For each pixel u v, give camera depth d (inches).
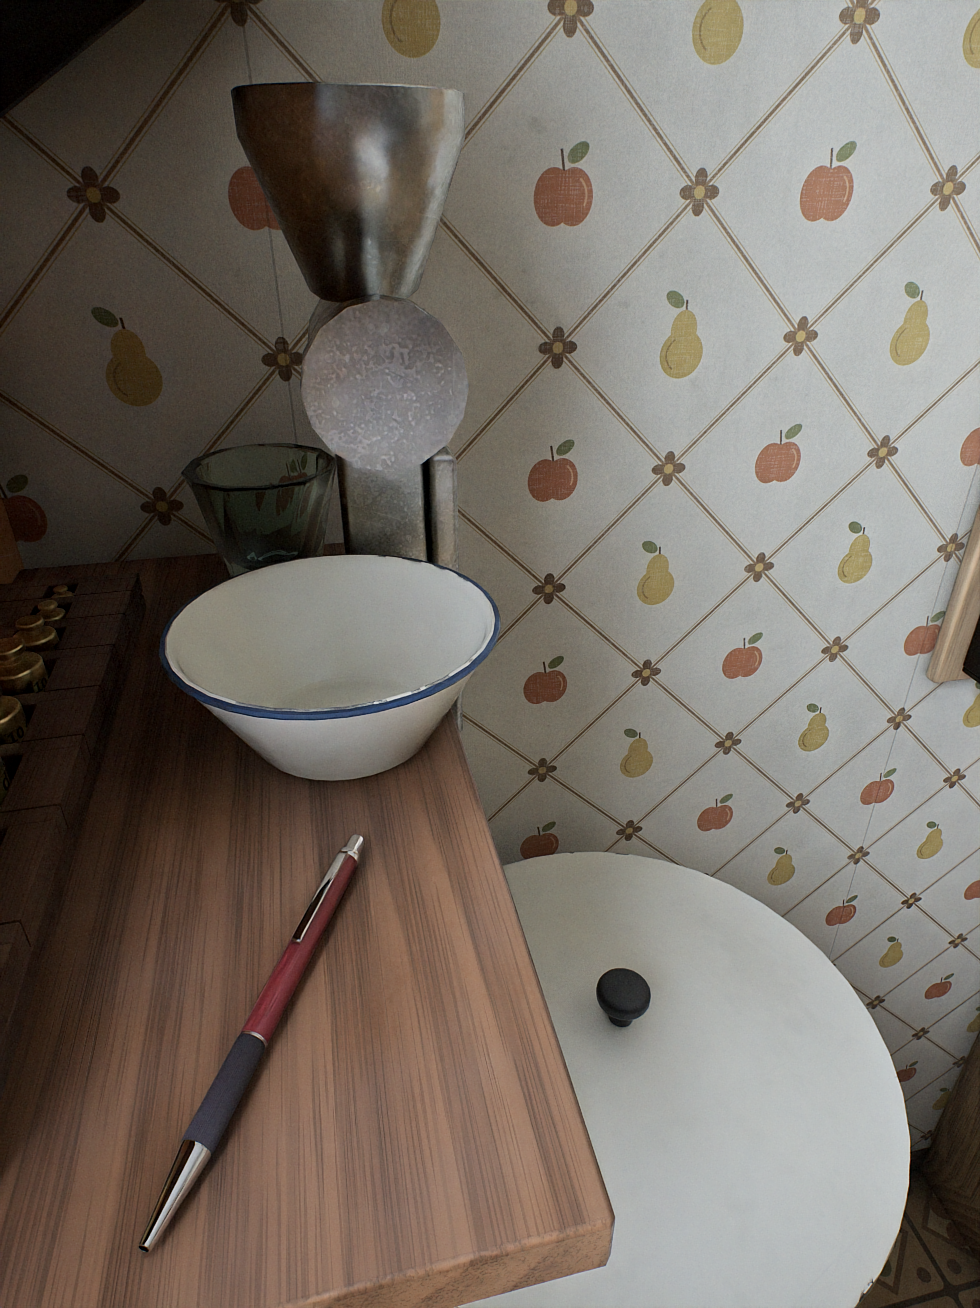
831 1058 20.83
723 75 19.38
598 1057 20.14
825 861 34.54
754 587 26.80
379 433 13.20
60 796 11.86
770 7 18.93
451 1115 8.85
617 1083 19.62
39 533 21.00
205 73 17.24
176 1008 9.97
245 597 15.16
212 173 18.10
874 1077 20.75
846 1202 18.16
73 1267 7.68
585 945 23.11
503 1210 8.06
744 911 25.20
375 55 17.72
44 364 19.18
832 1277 17.09
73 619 16.44
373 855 12.15
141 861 12.06
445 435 13.45
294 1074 9.25
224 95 17.49
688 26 18.75
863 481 25.74
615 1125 18.84
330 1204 8.11
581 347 21.73
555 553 24.56
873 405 24.51
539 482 23.33
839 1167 18.68
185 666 13.12
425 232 13.66
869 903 36.66
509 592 24.87
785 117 20.12
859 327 23.20
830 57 19.71
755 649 28.09
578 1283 16.78
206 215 18.45
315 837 12.48
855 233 21.88
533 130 19.05
